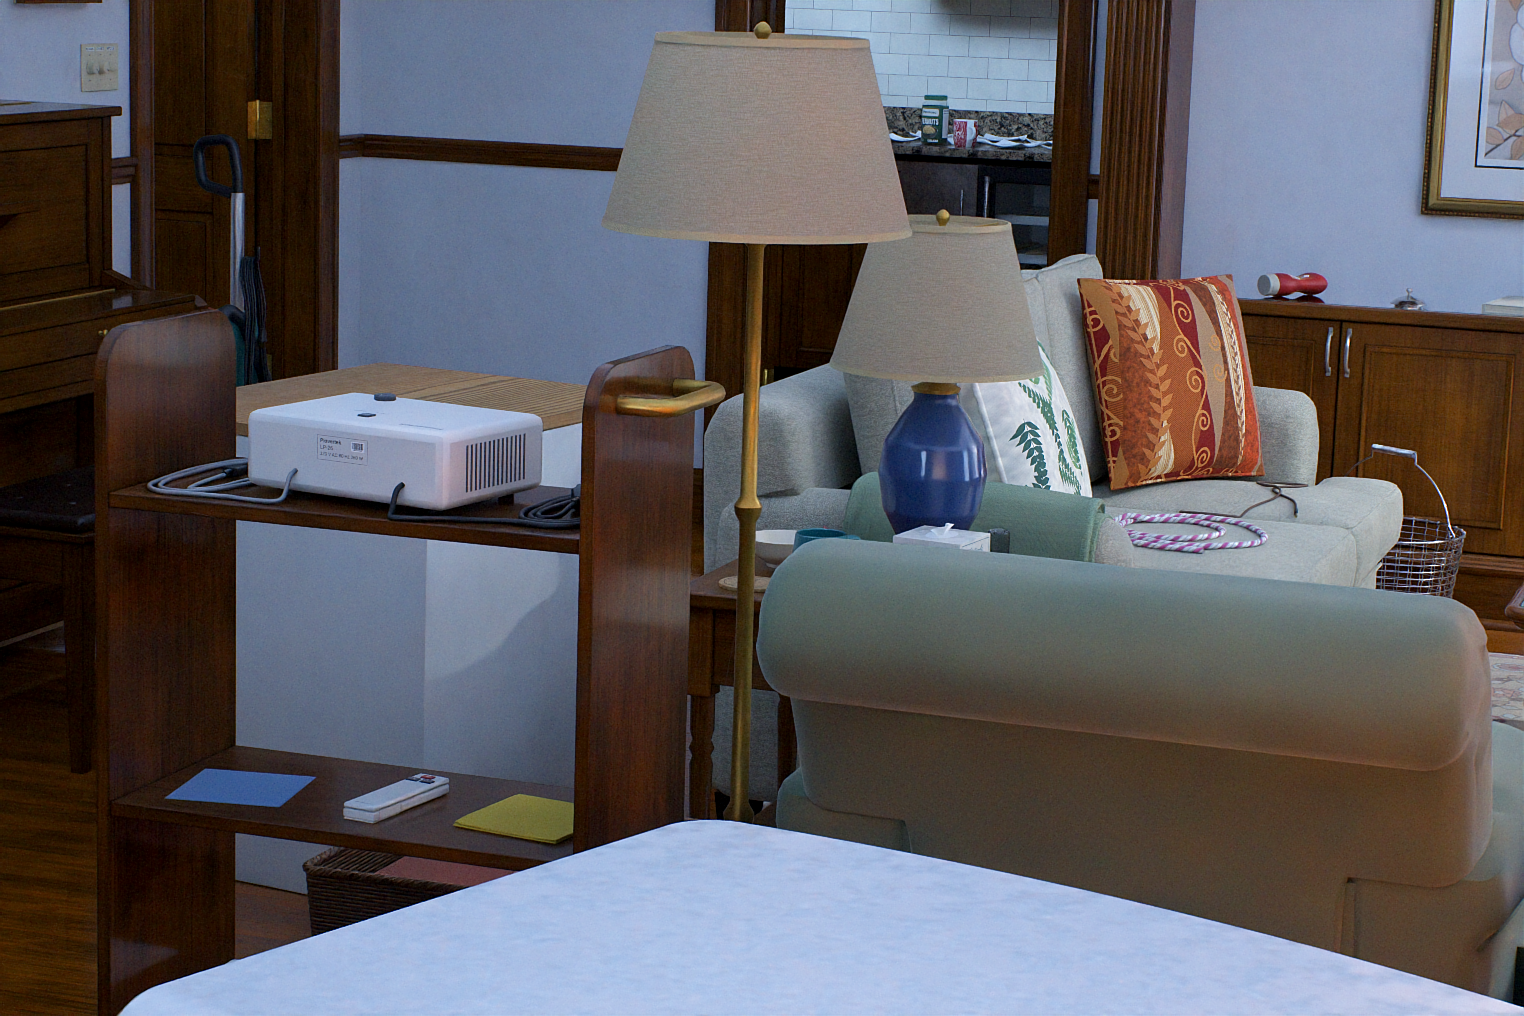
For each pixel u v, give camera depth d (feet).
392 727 16.933
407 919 6.625
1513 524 25.237
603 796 12.411
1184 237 26.968
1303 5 26.326
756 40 12.856
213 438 13.546
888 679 11.655
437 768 16.993
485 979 6.260
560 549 12.142
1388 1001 6.304
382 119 29.340
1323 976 6.445
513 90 28.850
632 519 12.438
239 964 6.306
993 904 6.857
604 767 12.393
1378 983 6.413
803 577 11.802
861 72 13.088
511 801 13.103
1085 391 21.823
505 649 17.460
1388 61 26.163
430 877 15.240
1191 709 11.275
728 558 18.055
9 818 18.691
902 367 16.013
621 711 12.511
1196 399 21.966
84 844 18.212
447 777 13.540
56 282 22.456
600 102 28.580
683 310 28.624
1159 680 11.285
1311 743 11.204
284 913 17.053
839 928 6.655
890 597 11.664
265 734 17.348
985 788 12.133
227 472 13.192
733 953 6.469
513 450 12.748
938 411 16.415
